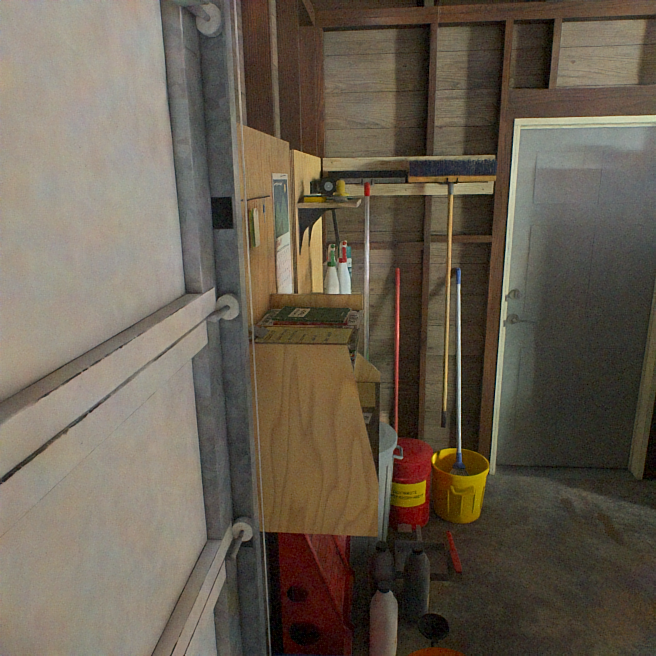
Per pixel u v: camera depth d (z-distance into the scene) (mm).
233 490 1179
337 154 3061
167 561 876
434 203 3084
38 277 539
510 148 2888
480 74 2887
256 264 1492
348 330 1342
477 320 3241
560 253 3104
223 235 1032
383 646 2047
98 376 595
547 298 3179
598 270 3111
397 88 2942
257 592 1204
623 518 2945
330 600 1822
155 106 813
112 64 683
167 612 878
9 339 498
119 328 707
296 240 2175
